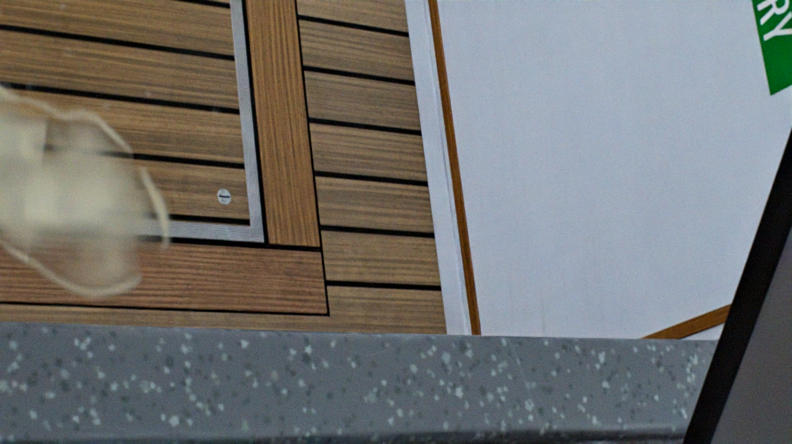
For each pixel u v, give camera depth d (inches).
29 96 51.47
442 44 60.15
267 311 54.55
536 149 55.22
